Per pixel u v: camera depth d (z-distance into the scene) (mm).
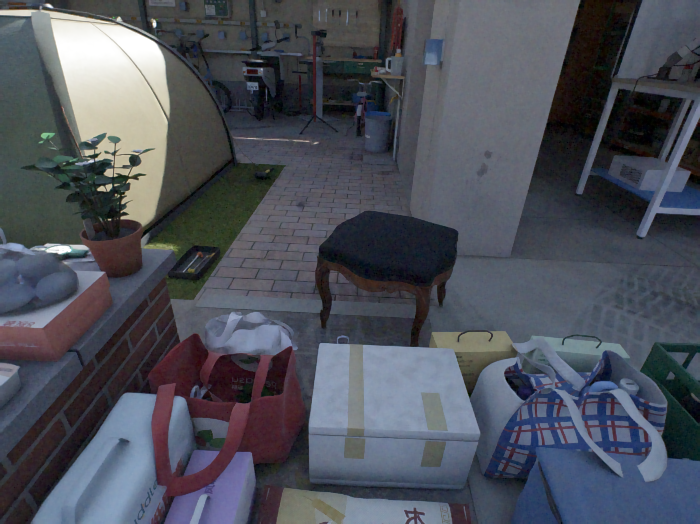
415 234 1407
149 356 1130
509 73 1712
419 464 942
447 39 1789
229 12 6179
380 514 846
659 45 2675
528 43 1654
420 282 1242
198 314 1600
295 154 4030
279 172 3436
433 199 2008
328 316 1535
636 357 1471
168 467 768
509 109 1784
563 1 1577
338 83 6719
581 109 5527
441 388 998
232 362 1215
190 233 2273
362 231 1418
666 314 1730
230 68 6667
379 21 6216
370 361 1074
